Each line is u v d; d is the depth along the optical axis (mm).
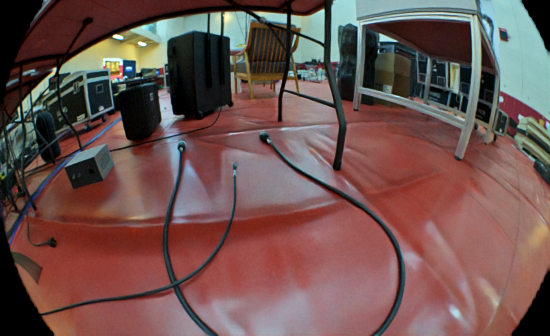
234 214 400
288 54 801
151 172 545
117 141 855
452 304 143
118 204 376
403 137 936
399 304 183
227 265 280
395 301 193
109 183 459
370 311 193
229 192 473
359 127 1050
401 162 643
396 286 223
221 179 527
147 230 321
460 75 1439
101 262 204
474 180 496
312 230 362
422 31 903
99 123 1567
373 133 960
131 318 135
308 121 1115
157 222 349
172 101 1135
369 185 506
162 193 448
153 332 132
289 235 351
